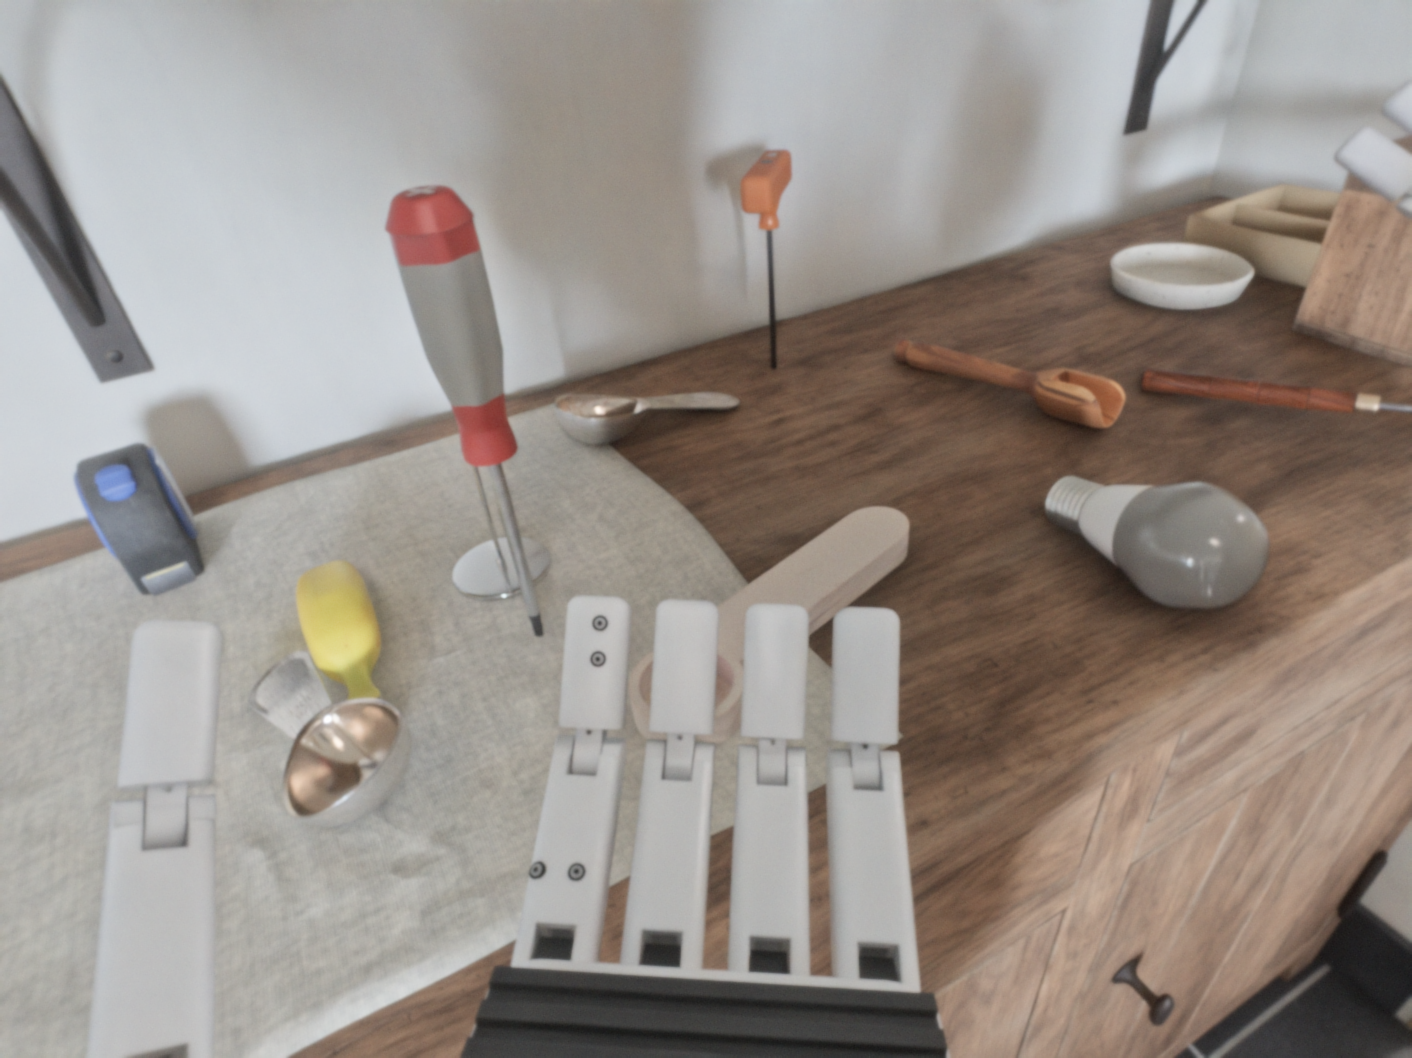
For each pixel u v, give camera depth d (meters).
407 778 0.336
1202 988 0.807
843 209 0.674
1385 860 0.874
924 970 0.425
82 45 0.417
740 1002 0.135
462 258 0.282
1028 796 0.314
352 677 0.364
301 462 0.553
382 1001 0.265
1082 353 0.592
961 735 0.332
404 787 0.332
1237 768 0.506
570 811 0.173
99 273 0.461
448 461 0.536
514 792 0.326
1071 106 0.731
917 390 0.565
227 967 0.278
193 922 0.132
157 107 0.441
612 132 0.558
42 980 0.280
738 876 0.164
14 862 0.318
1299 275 0.652
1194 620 0.373
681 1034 0.128
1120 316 0.637
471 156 0.525
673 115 0.572
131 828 0.137
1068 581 0.400
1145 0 0.711
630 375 0.618
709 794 0.176
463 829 0.314
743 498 0.478
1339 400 0.475
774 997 0.135
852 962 0.154
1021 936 0.471
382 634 0.407
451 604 0.421
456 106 0.507
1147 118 0.774
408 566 0.450
